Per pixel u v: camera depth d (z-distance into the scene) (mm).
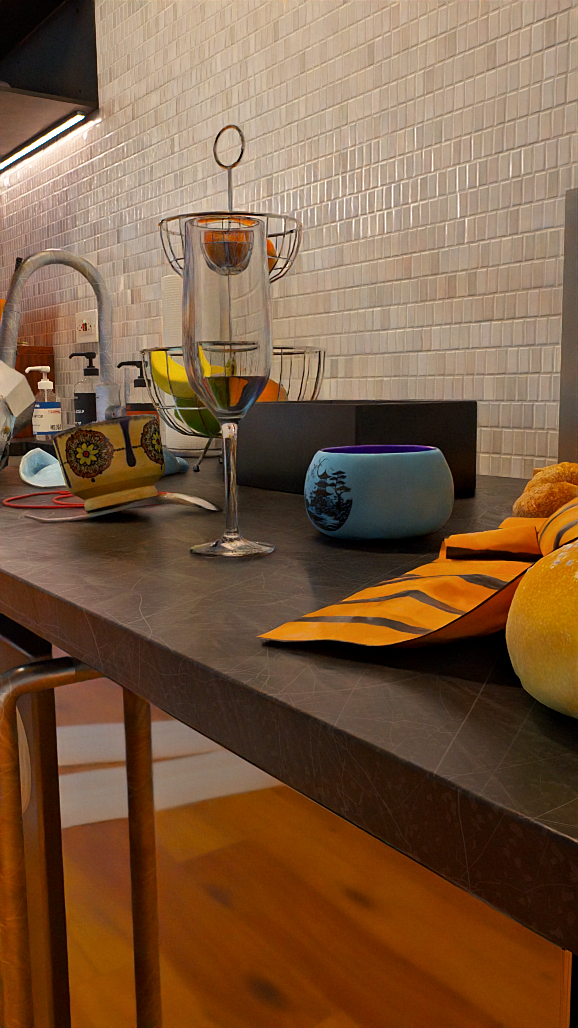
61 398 2221
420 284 1187
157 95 1703
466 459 943
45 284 2238
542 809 239
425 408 901
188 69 1605
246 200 1495
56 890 628
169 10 1640
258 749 337
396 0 1176
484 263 1096
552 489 659
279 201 1422
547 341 1032
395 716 307
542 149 1013
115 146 1863
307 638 385
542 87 1006
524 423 1069
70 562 588
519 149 1039
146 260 1798
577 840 223
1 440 1076
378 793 282
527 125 1027
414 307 1200
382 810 281
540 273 1031
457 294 1136
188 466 1199
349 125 1272
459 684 339
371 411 861
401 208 1203
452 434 927
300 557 595
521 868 236
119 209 1874
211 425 1212
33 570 563
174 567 567
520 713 309
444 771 263
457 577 457
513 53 1034
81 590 505
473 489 955
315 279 1366
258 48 1430
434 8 1124
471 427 942
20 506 859
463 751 277
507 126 1050
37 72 2143
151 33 1700
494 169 1071
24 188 2294
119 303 1913
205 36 1551
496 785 253
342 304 1320
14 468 1298
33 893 639
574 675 276
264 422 979
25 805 628
